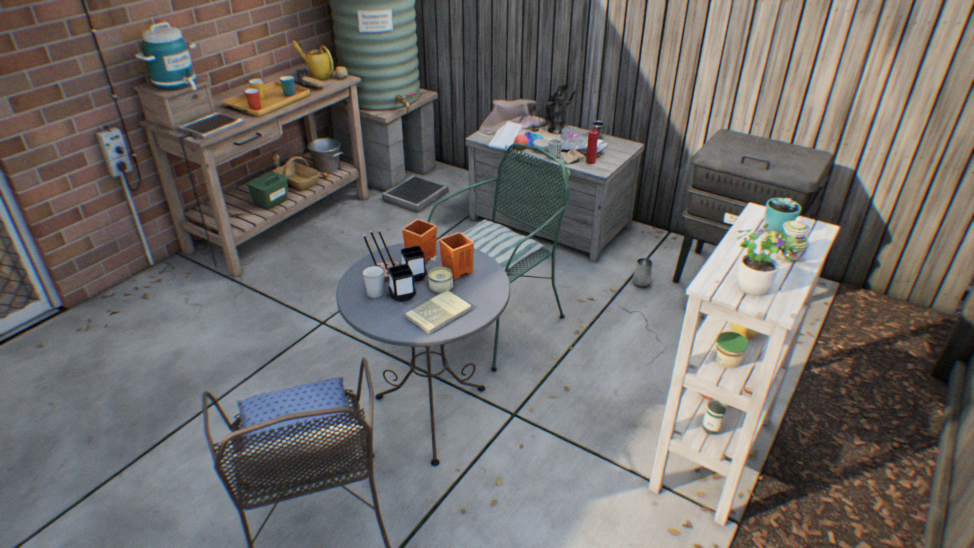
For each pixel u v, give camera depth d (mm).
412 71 4425
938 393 3156
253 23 4022
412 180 4751
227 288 3792
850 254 3787
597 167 3776
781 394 3138
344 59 4302
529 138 4004
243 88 4018
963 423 2731
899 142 3372
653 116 4018
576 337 3460
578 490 2702
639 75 3945
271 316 3591
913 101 3256
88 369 3260
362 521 2585
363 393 3134
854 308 3672
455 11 4428
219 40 3871
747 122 3736
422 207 4506
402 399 3104
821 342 3437
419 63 4796
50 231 3425
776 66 3517
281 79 3866
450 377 3221
